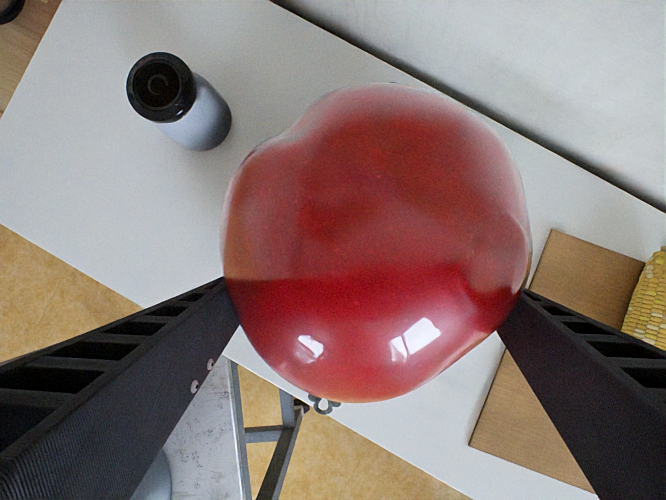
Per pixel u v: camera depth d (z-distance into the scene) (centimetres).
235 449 55.2
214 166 39.7
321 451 118.2
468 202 6.2
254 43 39.4
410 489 116.9
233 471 55.3
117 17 40.1
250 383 119.1
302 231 6.3
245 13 39.4
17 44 67.8
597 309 37.4
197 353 7.5
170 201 40.0
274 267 6.6
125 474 5.2
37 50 40.6
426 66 38.3
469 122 7.5
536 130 38.7
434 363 7.1
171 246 40.1
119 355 6.1
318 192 6.4
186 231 40.0
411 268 6.0
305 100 39.2
